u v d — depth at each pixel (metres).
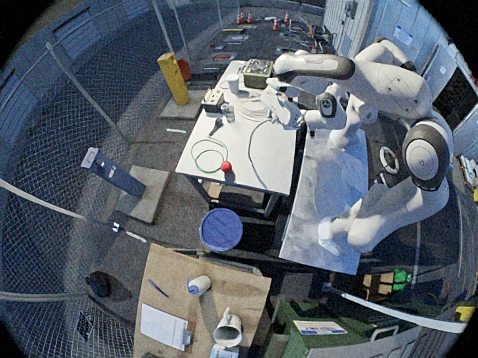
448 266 0.889
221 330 0.600
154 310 0.683
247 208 1.456
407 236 1.290
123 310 1.320
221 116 1.044
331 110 0.527
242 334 0.626
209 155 0.949
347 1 1.030
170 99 2.164
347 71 0.216
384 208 0.308
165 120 2.105
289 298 1.298
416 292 0.992
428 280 0.981
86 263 1.520
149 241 1.575
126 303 1.351
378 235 0.334
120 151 2.022
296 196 0.803
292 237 0.742
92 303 1.331
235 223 1.204
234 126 1.005
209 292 0.712
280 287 1.343
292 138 0.945
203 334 0.635
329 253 0.697
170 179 1.783
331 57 0.231
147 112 2.227
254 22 3.627
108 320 1.260
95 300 1.349
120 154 2.002
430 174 0.127
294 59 0.312
